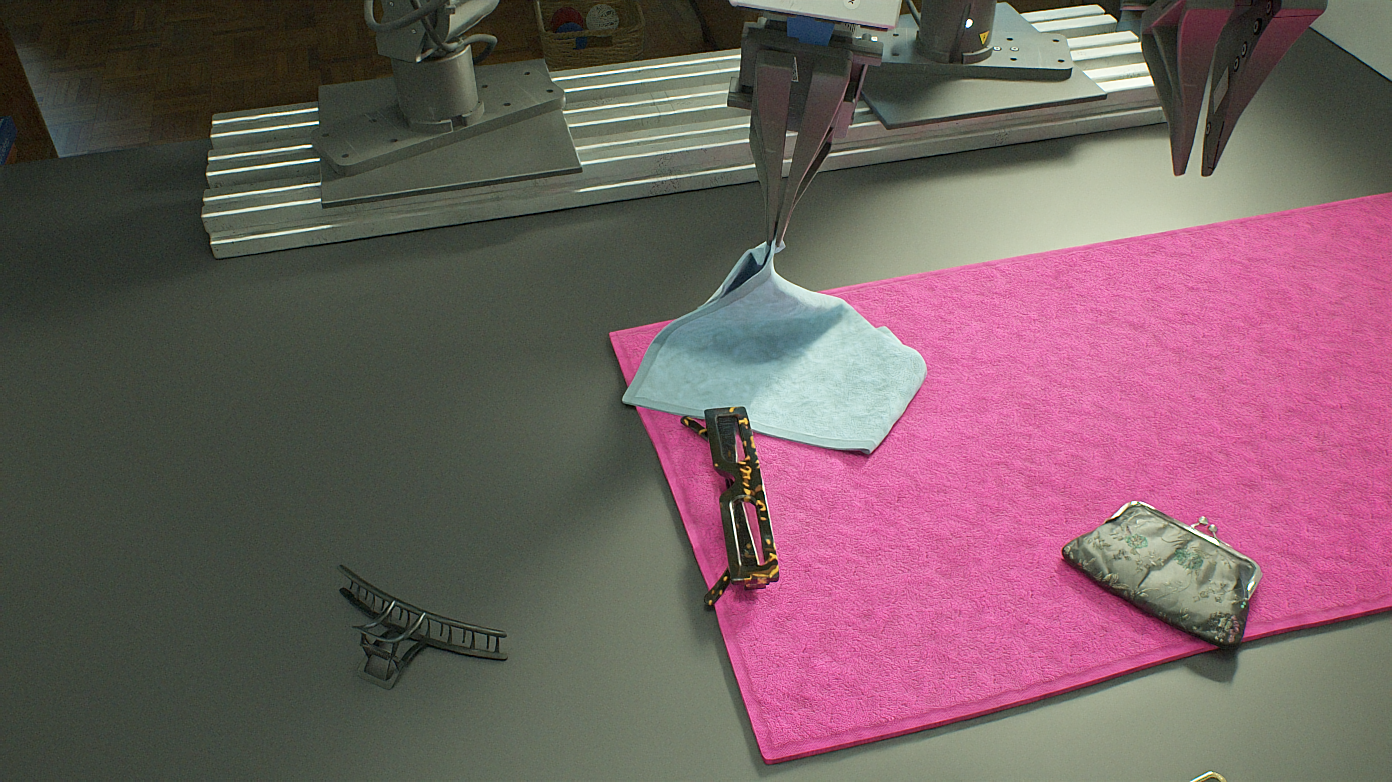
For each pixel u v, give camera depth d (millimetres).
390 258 930
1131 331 843
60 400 809
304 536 713
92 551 706
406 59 915
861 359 806
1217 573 661
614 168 966
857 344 818
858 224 958
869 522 710
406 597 677
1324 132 1060
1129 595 655
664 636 654
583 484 742
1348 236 929
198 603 675
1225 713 612
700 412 780
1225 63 627
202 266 926
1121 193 988
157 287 906
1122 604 661
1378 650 641
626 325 863
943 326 850
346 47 3125
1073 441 759
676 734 608
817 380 799
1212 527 693
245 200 920
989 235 944
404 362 834
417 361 835
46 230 967
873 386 788
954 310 864
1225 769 588
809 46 680
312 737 609
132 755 602
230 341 855
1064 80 1039
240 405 802
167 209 988
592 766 594
